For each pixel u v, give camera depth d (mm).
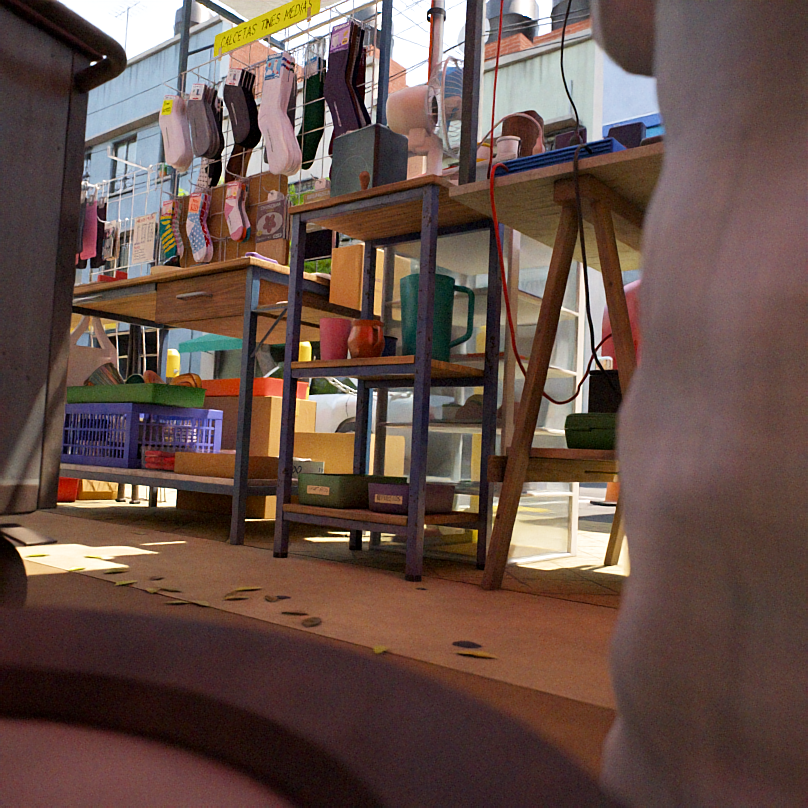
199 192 2895
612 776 358
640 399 361
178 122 2894
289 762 253
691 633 290
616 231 1532
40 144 945
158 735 291
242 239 2655
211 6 3162
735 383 271
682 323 301
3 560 906
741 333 266
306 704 272
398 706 256
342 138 1876
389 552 1918
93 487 3098
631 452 360
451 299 1727
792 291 252
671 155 350
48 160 956
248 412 1949
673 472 298
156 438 2439
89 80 982
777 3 289
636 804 334
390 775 220
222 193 2822
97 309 2750
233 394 2799
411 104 1695
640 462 343
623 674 322
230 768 272
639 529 323
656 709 305
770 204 281
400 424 1943
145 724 295
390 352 1844
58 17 863
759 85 298
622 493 364
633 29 501
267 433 2656
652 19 504
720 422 278
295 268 1776
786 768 262
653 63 510
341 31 2374
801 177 276
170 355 4949
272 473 2083
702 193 307
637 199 1459
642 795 329
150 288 2242
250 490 1954
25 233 927
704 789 285
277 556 1732
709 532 280
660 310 320
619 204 1431
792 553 263
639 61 508
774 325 256
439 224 1822
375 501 1613
